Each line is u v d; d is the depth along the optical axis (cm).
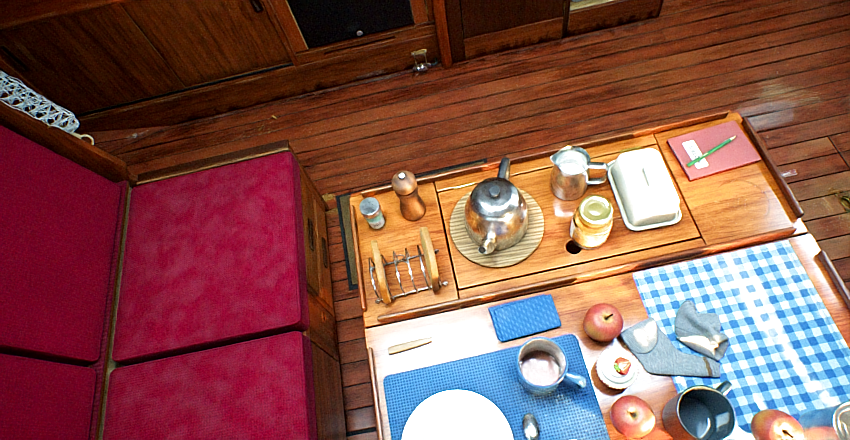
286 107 229.8
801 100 196.5
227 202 154.6
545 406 89.9
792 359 88.2
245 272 142.9
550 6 210.3
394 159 209.1
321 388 144.5
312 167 212.8
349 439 162.4
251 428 123.4
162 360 136.0
